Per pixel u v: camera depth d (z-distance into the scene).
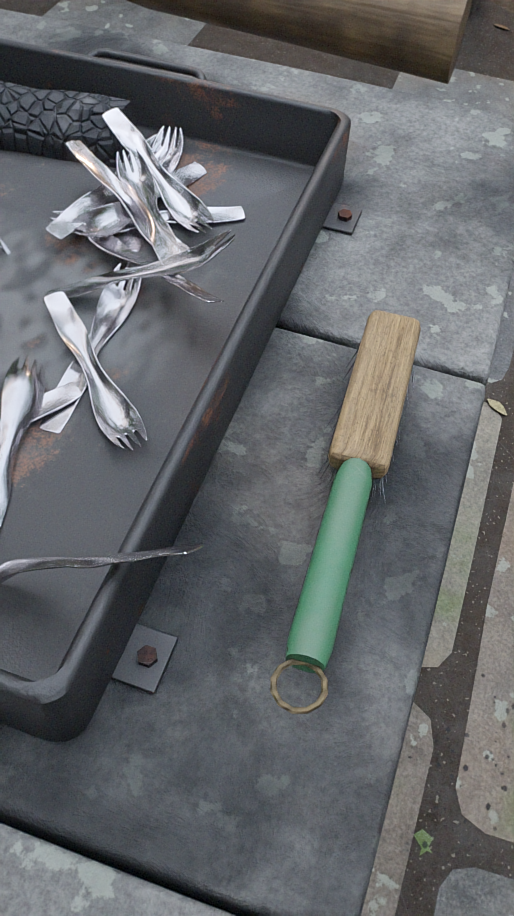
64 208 0.785
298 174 0.832
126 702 0.514
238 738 0.504
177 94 0.824
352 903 0.451
